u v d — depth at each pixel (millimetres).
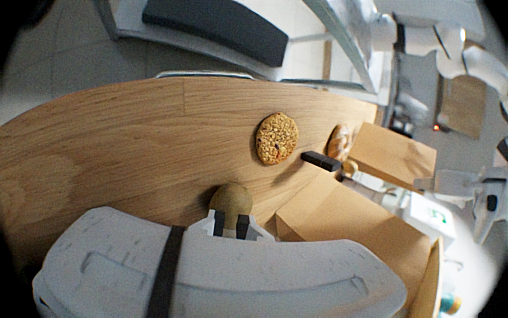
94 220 52
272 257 75
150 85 92
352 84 694
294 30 1153
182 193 139
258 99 161
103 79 492
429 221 462
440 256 241
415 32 257
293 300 50
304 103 213
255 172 195
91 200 80
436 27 172
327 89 1637
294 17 1096
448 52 185
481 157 523
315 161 229
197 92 118
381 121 1226
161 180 122
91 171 77
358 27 310
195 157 137
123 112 85
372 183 1106
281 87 175
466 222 427
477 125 465
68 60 298
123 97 82
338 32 299
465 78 471
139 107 92
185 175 136
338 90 1517
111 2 317
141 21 419
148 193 116
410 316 166
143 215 117
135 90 86
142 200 113
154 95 97
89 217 52
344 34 294
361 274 63
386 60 1011
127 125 90
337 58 1408
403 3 615
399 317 201
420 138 1233
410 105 1259
